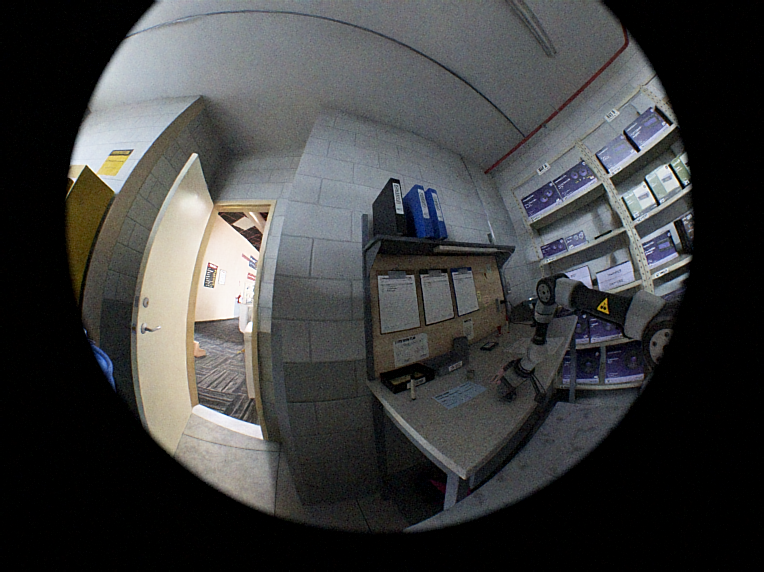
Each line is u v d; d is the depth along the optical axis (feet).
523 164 5.631
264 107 3.993
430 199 2.791
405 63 3.347
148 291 1.112
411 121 5.174
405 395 1.331
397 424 1.153
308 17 1.971
